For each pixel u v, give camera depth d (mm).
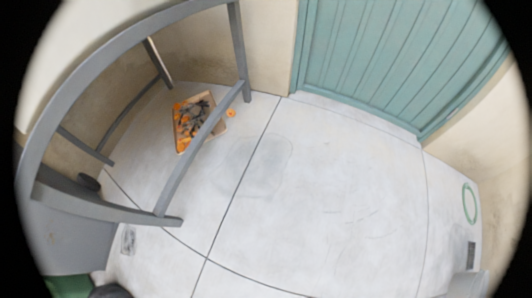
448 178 609
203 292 402
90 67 95
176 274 426
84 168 492
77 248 206
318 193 610
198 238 513
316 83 812
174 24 562
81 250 225
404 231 497
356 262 460
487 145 312
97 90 470
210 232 528
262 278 447
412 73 466
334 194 606
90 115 475
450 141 524
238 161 681
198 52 744
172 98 928
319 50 620
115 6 79
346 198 595
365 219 546
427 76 427
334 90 802
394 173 645
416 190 591
